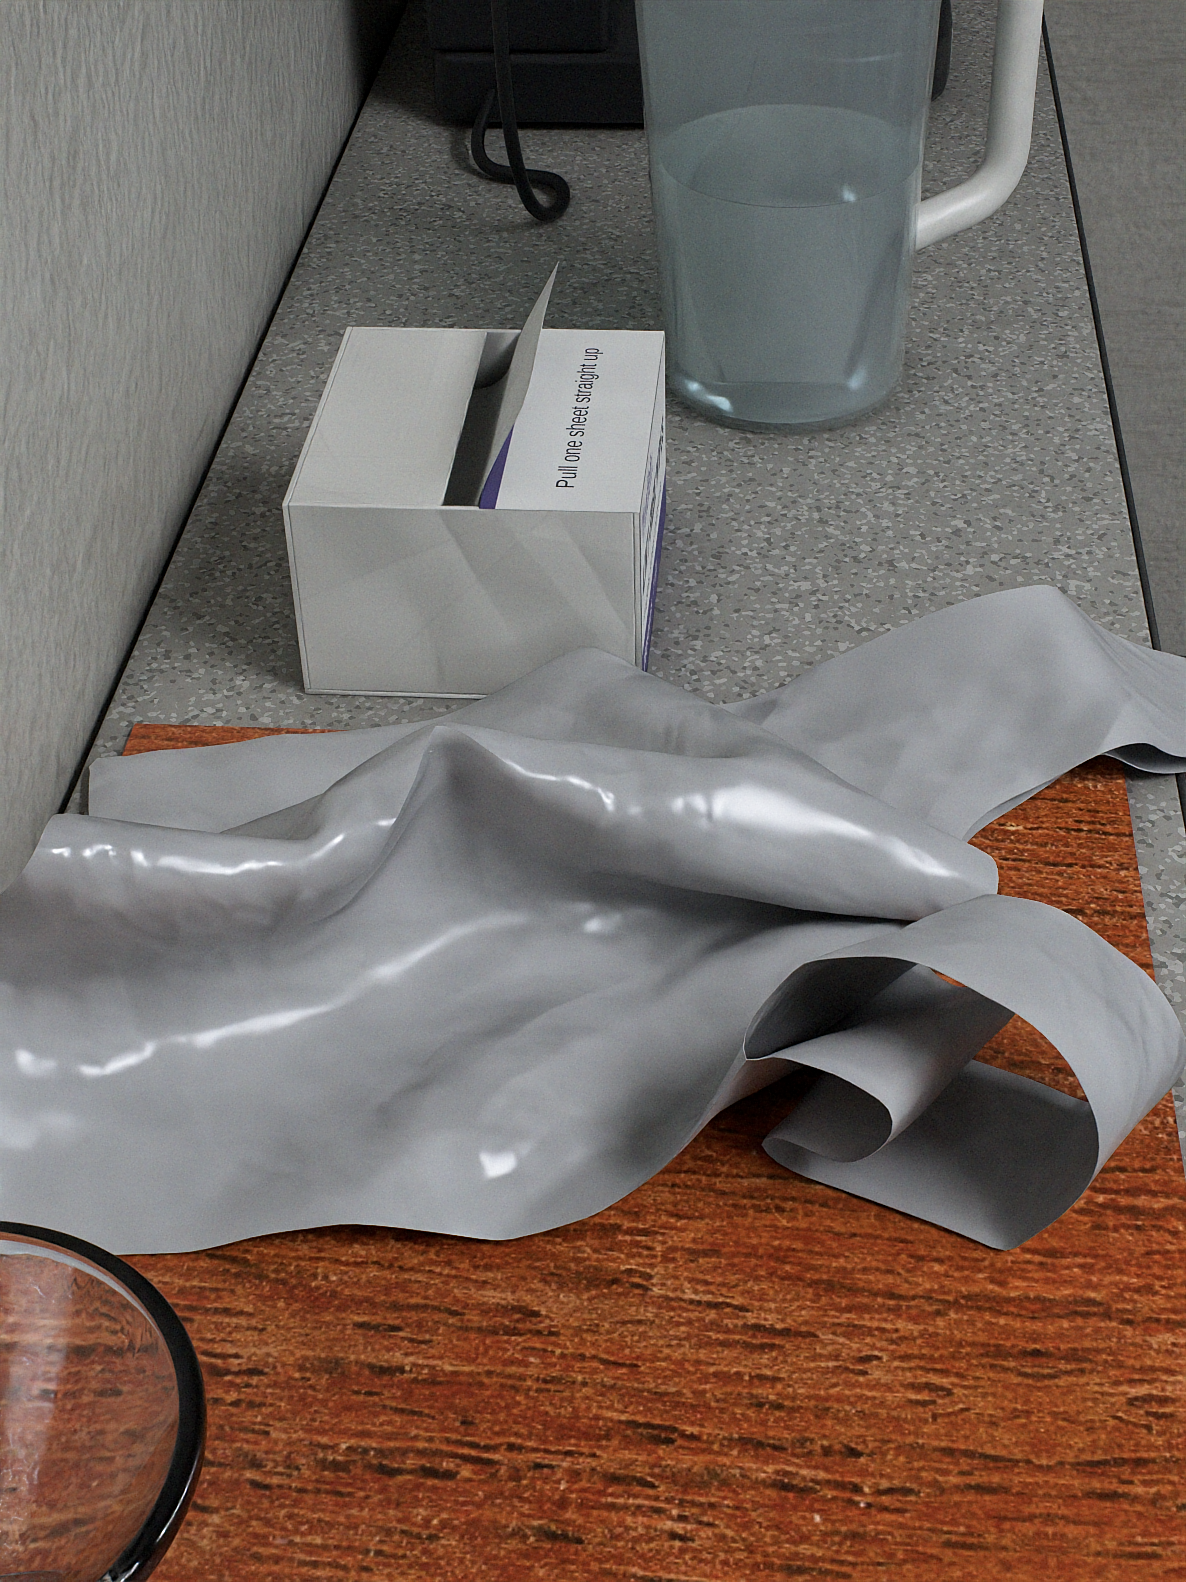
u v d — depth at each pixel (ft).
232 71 3.043
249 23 3.126
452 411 2.535
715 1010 2.077
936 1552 1.671
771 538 2.764
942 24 3.728
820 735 2.407
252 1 3.139
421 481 2.419
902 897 2.100
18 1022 1.998
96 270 2.488
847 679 2.438
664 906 2.199
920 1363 1.802
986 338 3.151
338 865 1.940
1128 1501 1.701
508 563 2.410
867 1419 1.762
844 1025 2.049
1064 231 3.410
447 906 2.149
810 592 2.671
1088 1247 1.890
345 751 2.407
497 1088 1.988
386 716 2.499
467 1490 1.720
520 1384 1.795
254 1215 1.912
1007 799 2.304
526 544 2.394
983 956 1.822
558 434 2.489
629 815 2.034
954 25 4.075
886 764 2.353
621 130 3.740
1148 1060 1.862
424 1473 1.733
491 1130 1.953
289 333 3.207
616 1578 1.660
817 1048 1.849
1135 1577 1.651
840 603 2.652
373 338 2.674
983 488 2.843
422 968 2.137
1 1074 1.988
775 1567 1.664
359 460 2.456
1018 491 2.836
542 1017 2.066
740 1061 1.846
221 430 3.049
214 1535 1.695
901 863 2.093
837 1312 1.843
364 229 3.467
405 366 2.619
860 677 2.432
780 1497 1.710
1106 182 6.245
